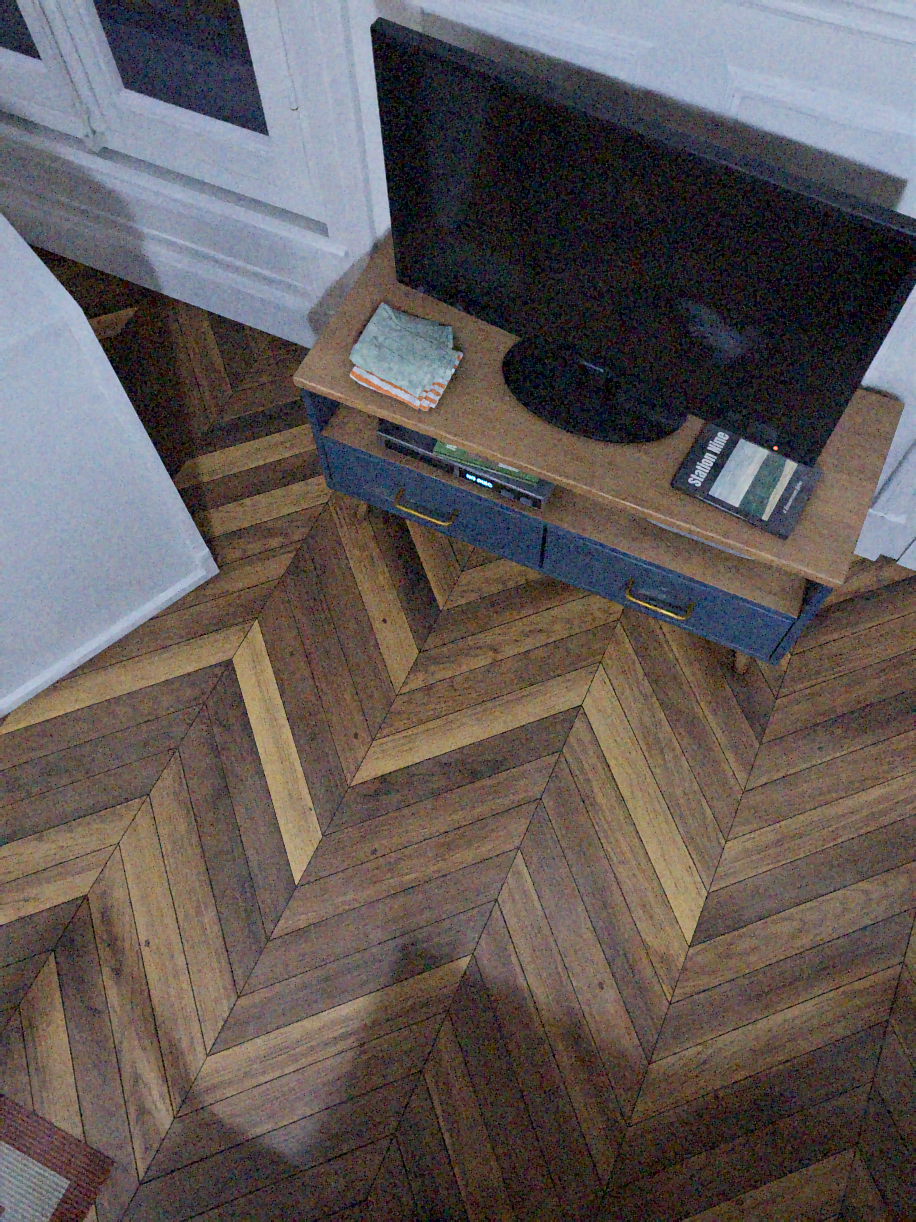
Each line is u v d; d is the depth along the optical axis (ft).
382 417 5.226
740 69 4.159
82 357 4.558
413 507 6.010
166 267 7.263
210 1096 5.190
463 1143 5.070
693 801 5.800
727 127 4.367
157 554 6.042
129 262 7.429
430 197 4.611
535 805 5.813
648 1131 5.074
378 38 4.030
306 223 6.307
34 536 5.217
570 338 4.885
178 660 6.265
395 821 5.788
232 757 5.981
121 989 5.427
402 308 5.476
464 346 5.351
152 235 7.048
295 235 6.269
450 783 5.880
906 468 5.625
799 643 6.219
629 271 4.311
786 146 4.348
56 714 6.127
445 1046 5.266
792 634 5.325
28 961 5.504
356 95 5.152
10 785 5.939
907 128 4.039
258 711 6.105
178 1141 5.105
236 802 5.861
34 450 4.780
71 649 6.181
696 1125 5.081
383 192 5.694
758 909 5.530
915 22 3.701
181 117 6.124
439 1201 4.963
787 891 5.569
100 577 5.840
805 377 4.261
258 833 5.778
